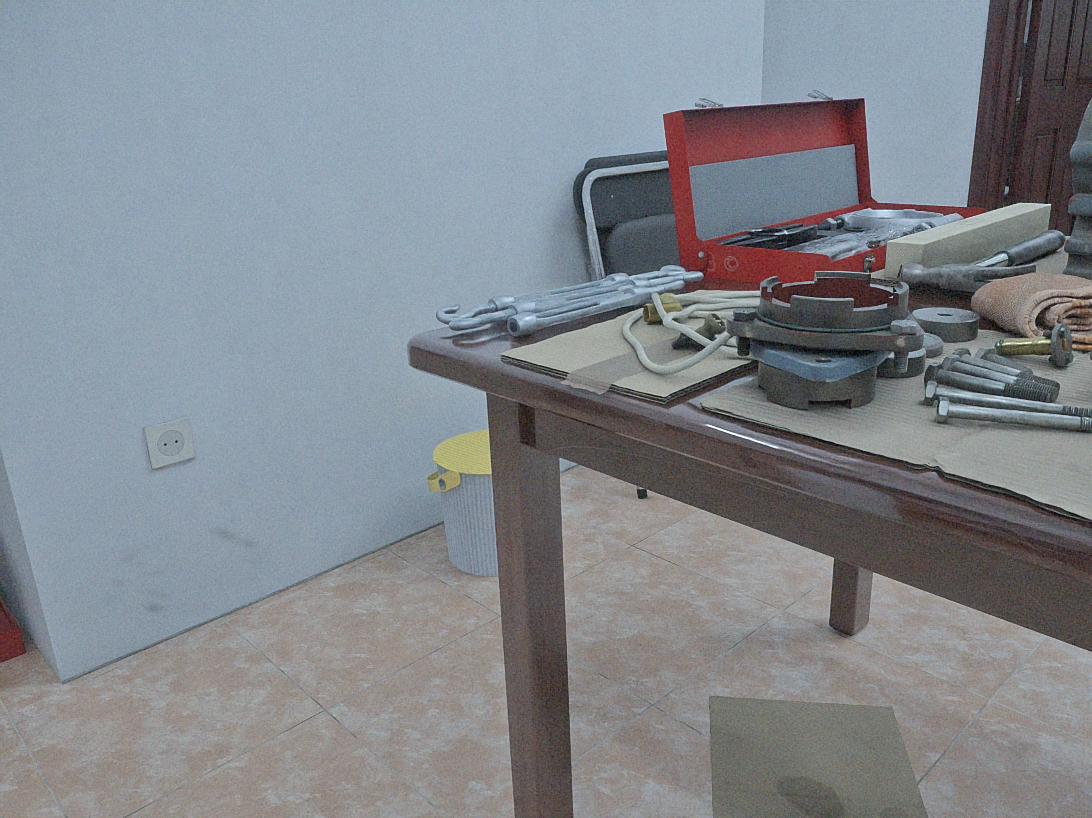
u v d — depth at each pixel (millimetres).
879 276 1089
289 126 1707
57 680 1642
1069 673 1539
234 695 1578
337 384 1901
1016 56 3295
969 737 1399
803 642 1657
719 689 1537
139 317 1589
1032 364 755
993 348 740
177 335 1643
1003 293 872
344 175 1809
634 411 719
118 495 1630
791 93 3891
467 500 1881
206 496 1749
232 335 1716
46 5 1392
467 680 1591
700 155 1228
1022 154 3446
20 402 1485
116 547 1648
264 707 1543
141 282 1579
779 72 3907
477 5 1943
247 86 1635
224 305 1693
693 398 720
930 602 1767
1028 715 1442
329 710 1528
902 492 561
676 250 2359
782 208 1356
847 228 1367
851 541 685
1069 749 1365
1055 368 745
